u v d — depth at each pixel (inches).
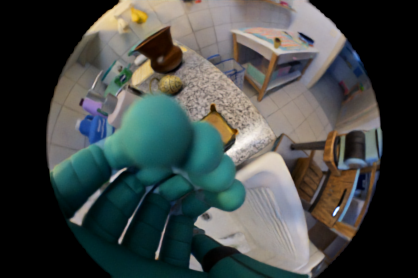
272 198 6.44
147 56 5.75
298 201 4.79
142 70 11.31
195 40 20.55
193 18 11.81
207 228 16.00
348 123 15.29
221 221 15.90
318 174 19.98
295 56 16.08
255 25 17.50
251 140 6.37
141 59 11.39
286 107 38.63
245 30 17.46
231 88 7.32
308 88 36.08
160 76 9.56
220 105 7.21
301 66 30.43
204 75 8.10
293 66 27.47
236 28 19.04
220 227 15.63
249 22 16.07
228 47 28.04
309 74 28.83
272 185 6.38
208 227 16.02
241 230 14.64
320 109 33.55
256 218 9.35
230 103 7.09
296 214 4.55
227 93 7.29
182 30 14.97
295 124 36.50
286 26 14.37
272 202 6.74
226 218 15.88
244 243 12.99
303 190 20.79
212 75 7.93
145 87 9.83
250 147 6.31
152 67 7.35
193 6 7.19
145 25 7.29
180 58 7.96
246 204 10.45
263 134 6.28
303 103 36.80
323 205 6.40
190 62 8.98
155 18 6.78
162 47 5.48
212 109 5.36
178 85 7.30
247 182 9.08
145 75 10.34
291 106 38.14
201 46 23.90
